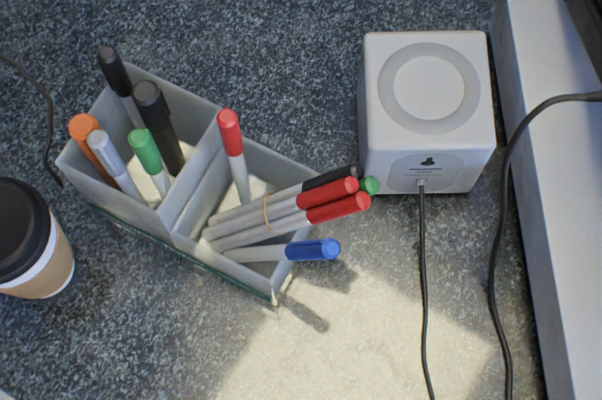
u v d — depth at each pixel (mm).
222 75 611
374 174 535
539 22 548
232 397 534
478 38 517
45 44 620
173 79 610
